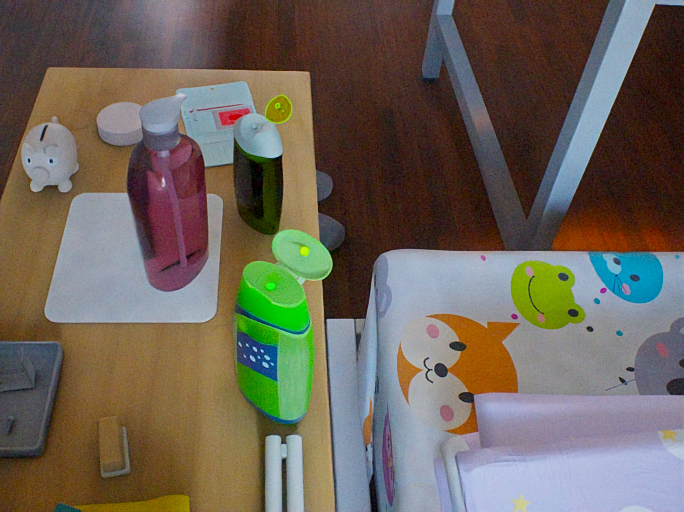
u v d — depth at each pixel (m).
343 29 2.195
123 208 0.953
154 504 0.683
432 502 0.744
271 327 0.642
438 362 0.862
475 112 1.605
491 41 2.211
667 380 0.870
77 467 0.718
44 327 0.825
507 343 0.892
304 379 0.696
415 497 0.753
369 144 1.847
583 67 2.156
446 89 2.028
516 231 1.370
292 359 0.664
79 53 2.025
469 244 1.643
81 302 0.849
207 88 1.135
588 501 0.614
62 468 0.717
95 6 2.192
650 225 1.727
